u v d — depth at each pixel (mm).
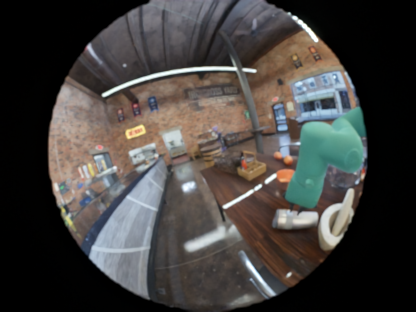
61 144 891
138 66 3053
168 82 5053
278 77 4177
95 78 1996
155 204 1819
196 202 1913
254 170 722
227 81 6221
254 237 301
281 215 282
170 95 5207
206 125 6109
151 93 4839
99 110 3272
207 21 1771
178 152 8329
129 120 4632
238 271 541
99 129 3241
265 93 5562
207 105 5981
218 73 5945
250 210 450
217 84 6019
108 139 3906
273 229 298
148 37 1802
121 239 577
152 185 2074
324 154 102
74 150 1573
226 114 6463
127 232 726
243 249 784
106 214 446
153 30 1579
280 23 1219
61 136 881
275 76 4316
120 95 4214
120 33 922
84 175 1882
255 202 491
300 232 218
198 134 5852
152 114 5028
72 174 1298
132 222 909
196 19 1603
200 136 6066
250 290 269
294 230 242
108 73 1704
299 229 232
